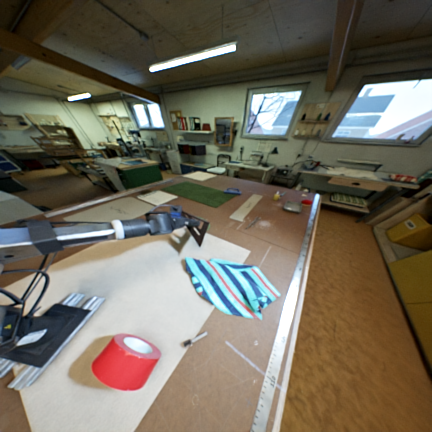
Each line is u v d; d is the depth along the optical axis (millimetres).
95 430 242
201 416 257
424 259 1122
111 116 4392
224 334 361
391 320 1027
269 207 978
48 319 318
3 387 279
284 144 2443
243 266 534
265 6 1148
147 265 535
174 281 482
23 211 1391
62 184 3219
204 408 264
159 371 302
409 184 1542
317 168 2138
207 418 255
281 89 2008
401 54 1364
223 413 260
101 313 393
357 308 1091
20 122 3740
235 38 1253
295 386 747
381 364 828
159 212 332
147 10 1295
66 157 3711
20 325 271
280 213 910
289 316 400
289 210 917
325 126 1999
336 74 1416
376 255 1580
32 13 1402
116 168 1968
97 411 258
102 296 433
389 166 1954
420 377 787
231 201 1045
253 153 2543
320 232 1920
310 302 1120
